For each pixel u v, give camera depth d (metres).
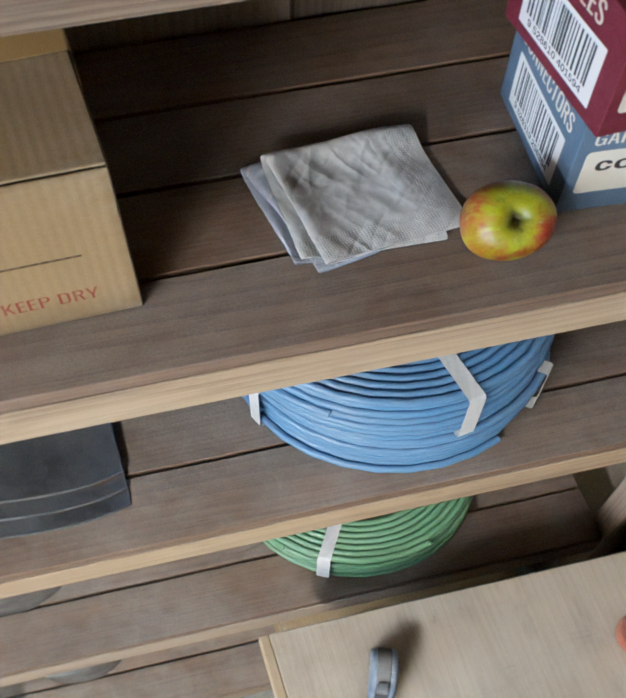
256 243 0.906
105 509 1.224
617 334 1.376
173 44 1.033
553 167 0.907
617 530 1.684
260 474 1.262
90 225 0.753
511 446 1.288
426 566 1.685
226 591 1.658
